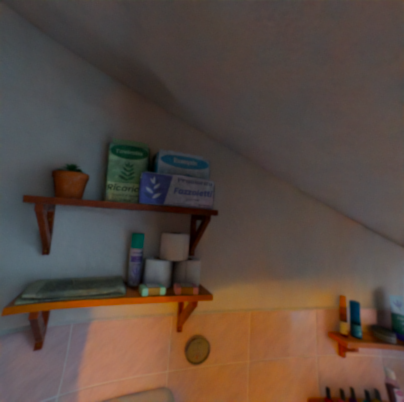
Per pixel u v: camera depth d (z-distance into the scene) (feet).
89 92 3.173
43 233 2.702
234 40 1.956
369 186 3.163
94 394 3.058
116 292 2.687
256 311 3.769
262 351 3.766
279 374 3.836
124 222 3.239
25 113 2.956
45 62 3.045
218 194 3.673
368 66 1.756
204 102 2.890
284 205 4.027
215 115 3.049
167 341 3.334
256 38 1.865
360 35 1.612
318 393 4.023
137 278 3.059
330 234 4.287
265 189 3.928
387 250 4.653
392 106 1.976
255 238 3.839
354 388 4.221
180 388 3.368
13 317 2.860
